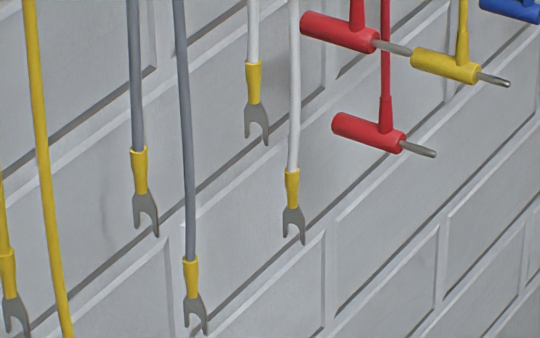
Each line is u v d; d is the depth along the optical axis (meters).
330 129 0.790
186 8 0.649
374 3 0.787
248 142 0.726
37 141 0.511
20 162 0.588
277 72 0.728
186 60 0.564
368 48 0.659
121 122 0.636
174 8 0.551
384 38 0.688
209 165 0.703
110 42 0.612
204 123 0.689
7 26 0.557
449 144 0.922
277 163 0.755
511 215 1.047
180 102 0.574
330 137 0.792
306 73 0.751
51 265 0.540
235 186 0.728
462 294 1.017
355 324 0.890
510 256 1.070
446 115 0.905
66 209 0.623
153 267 0.691
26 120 0.584
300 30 0.674
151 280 0.693
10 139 0.579
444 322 1.005
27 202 0.600
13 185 0.589
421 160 0.895
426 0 0.835
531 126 1.026
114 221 0.654
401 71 0.837
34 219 0.607
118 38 0.616
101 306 0.666
